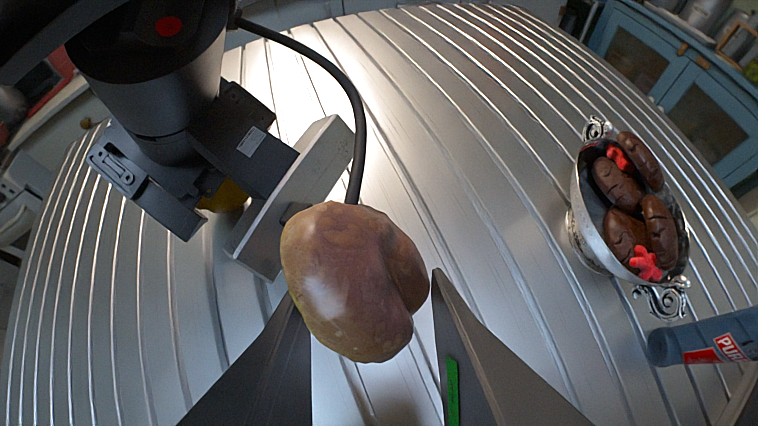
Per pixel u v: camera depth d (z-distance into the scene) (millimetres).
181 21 54
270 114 189
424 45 398
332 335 62
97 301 207
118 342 185
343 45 402
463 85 329
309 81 370
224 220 248
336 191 255
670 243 122
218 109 106
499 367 51
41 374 154
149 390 169
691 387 122
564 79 349
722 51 356
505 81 335
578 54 404
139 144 100
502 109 303
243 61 437
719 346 82
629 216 166
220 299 209
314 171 129
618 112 310
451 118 296
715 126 528
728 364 118
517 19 480
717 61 321
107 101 57
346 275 67
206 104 96
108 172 124
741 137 433
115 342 190
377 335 66
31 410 129
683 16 425
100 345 182
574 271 201
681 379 130
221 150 106
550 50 401
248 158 113
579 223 175
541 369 166
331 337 63
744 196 373
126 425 145
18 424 115
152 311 203
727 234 190
